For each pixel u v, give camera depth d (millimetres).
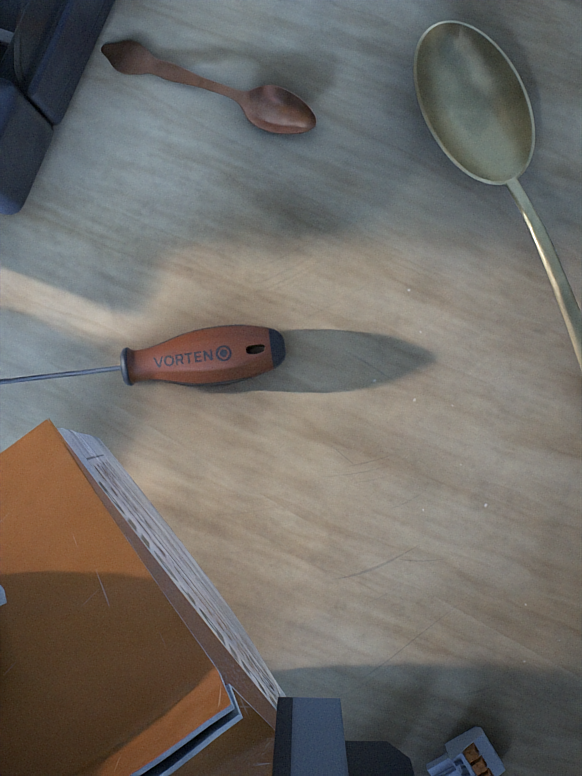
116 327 516
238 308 511
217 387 506
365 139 517
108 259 522
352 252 509
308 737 93
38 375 503
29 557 121
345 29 528
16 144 480
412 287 503
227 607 259
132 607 110
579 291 493
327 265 510
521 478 482
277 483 495
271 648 482
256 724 106
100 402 511
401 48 523
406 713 469
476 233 504
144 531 157
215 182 523
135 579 113
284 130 517
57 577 117
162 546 171
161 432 506
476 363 494
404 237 507
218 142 526
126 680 103
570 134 506
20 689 107
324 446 496
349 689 475
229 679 130
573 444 482
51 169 533
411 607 478
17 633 112
